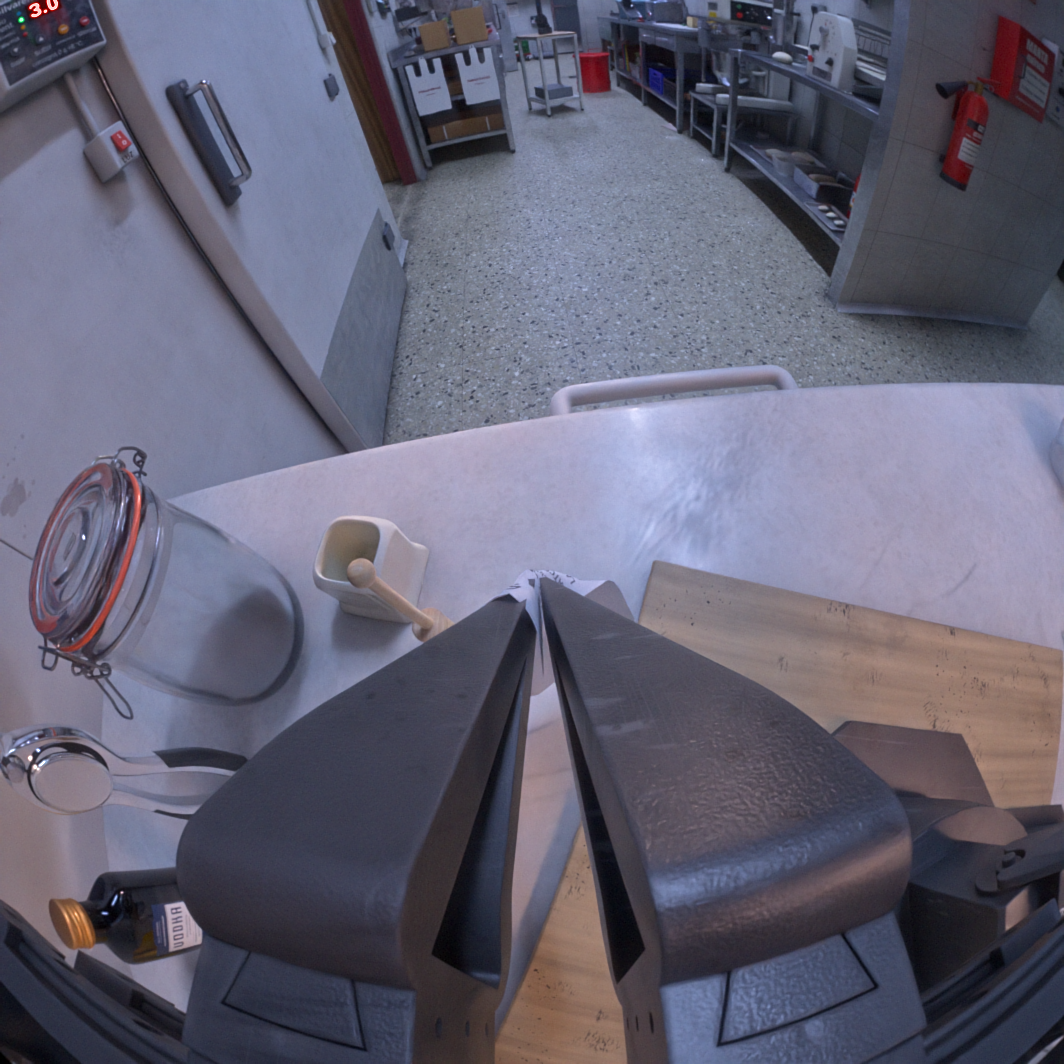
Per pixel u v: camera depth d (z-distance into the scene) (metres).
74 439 0.415
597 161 2.355
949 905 0.074
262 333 0.888
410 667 0.055
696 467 0.303
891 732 0.188
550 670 0.196
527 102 3.112
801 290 1.606
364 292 1.376
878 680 0.210
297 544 0.316
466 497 0.314
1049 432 0.273
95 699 0.396
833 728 0.204
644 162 2.301
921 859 0.104
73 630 0.121
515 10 4.399
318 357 1.055
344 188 1.196
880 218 1.132
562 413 0.360
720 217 1.910
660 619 0.245
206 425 0.727
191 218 0.586
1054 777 0.144
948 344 1.414
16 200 0.203
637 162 2.307
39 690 0.304
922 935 0.082
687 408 0.325
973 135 0.622
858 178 1.308
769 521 0.279
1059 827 0.056
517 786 0.066
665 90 2.500
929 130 0.751
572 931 0.176
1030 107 0.393
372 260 1.455
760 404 0.320
